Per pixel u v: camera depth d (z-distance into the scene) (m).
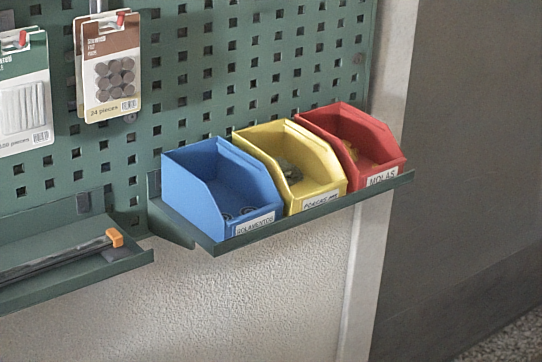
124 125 0.785
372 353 1.517
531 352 1.786
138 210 0.842
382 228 1.145
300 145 0.889
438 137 1.351
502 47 1.360
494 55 1.354
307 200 0.814
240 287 1.030
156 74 0.783
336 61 0.963
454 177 1.435
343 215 1.099
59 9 0.688
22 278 0.690
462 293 1.641
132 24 0.712
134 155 0.836
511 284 1.773
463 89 1.338
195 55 0.802
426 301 1.560
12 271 0.687
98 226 0.789
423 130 1.316
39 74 0.675
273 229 0.793
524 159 1.570
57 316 0.861
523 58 1.416
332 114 0.946
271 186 0.801
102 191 0.797
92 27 0.688
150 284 0.929
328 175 0.863
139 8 0.738
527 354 1.780
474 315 1.721
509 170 1.550
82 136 0.759
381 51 0.984
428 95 1.285
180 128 0.831
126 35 0.713
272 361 1.142
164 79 0.791
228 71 0.842
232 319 1.047
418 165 1.349
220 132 0.867
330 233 1.098
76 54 0.708
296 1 0.854
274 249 1.039
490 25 1.311
